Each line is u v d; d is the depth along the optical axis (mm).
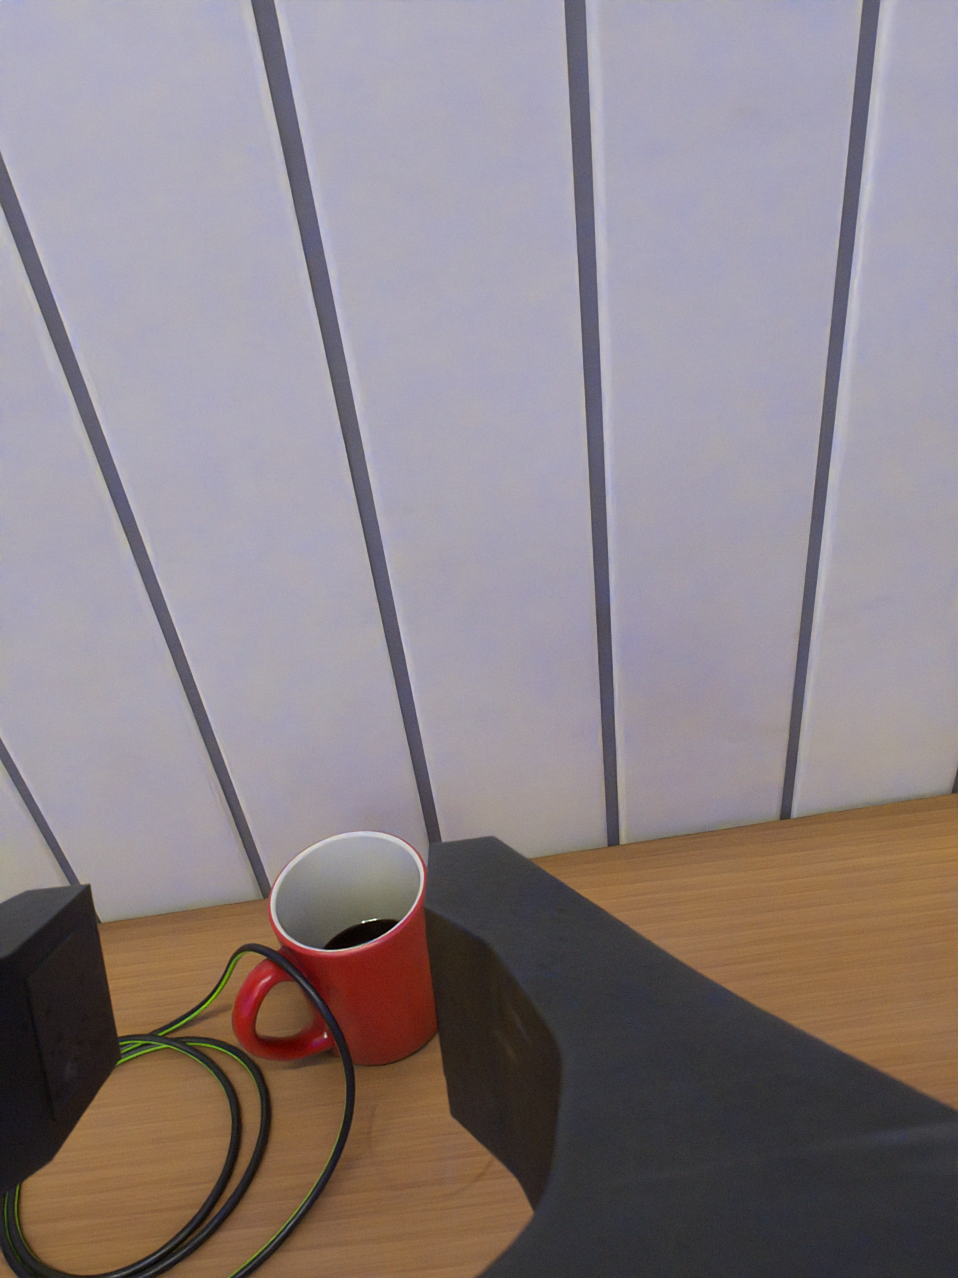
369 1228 370
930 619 477
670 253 362
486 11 312
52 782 487
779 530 439
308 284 358
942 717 518
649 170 345
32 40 305
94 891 536
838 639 479
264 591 432
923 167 353
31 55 307
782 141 343
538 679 477
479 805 524
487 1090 87
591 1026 65
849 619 473
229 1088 429
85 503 400
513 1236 360
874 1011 425
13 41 305
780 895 493
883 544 449
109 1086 443
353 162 335
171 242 344
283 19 309
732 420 405
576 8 318
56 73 311
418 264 357
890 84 336
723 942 471
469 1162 388
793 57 328
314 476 402
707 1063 59
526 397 391
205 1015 472
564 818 536
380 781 507
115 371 369
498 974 80
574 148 343
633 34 320
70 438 383
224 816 512
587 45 324
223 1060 448
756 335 384
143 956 513
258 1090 427
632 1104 56
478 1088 88
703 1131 52
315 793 507
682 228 358
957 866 494
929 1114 51
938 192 358
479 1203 373
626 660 475
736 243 363
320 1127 411
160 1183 397
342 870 454
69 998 103
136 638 441
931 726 521
